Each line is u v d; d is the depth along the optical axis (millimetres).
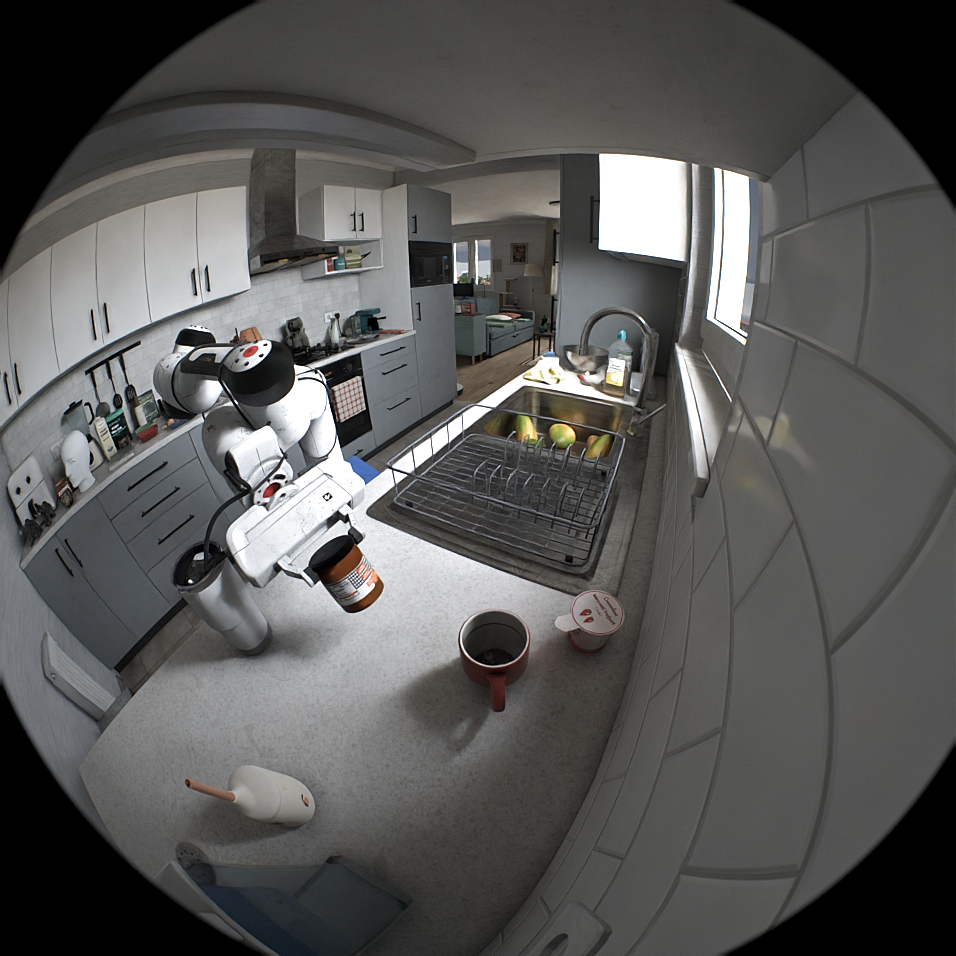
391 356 2371
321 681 353
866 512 60
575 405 1187
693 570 272
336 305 2350
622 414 1093
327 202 1567
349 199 1702
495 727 321
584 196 1168
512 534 608
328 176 1684
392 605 470
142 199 571
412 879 146
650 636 349
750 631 122
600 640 371
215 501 1372
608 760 250
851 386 75
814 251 88
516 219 5555
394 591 492
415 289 2351
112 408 975
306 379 693
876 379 57
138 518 942
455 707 342
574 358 1367
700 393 555
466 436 879
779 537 125
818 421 103
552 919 68
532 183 2998
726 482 243
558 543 587
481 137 165
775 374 161
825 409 97
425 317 2575
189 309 1170
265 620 397
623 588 492
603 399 1159
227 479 355
